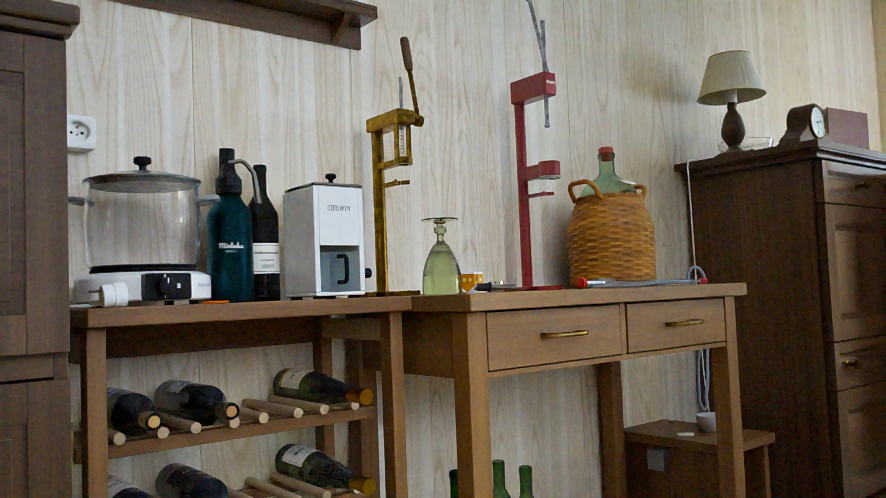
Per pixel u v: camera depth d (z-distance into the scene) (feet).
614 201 6.998
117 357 4.870
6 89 3.395
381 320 5.057
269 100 5.724
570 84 7.916
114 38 5.039
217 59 5.484
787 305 8.096
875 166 8.629
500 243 7.134
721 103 9.250
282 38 5.828
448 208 6.761
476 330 4.838
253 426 4.662
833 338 7.759
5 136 3.380
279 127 5.761
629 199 7.028
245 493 5.231
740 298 8.519
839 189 8.140
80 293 4.282
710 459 7.137
